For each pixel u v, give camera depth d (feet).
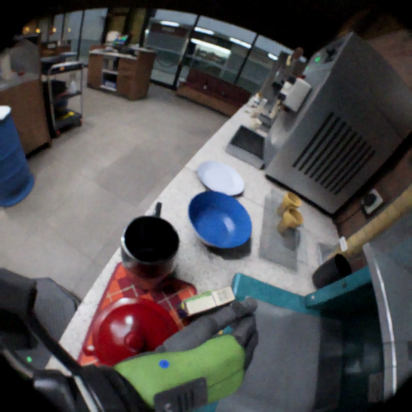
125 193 4.757
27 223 2.770
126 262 0.664
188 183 1.665
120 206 4.405
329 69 1.210
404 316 0.299
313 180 2.033
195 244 1.248
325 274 1.228
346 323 1.034
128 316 0.482
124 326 0.445
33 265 2.346
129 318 0.476
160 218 0.828
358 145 1.530
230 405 0.499
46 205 3.336
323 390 0.601
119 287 0.834
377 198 1.627
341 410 0.458
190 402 0.212
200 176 1.723
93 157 5.148
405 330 0.256
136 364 0.235
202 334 0.357
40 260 2.508
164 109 10.101
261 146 2.841
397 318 0.283
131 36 10.539
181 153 7.218
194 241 1.262
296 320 0.974
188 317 0.873
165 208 1.362
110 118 7.234
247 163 2.419
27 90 2.471
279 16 7.417
